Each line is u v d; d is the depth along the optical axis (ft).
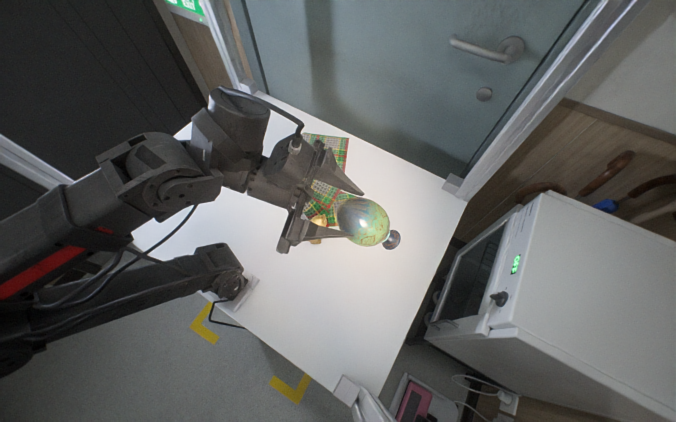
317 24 2.661
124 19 3.234
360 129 3.543
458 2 1.954
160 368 3.843
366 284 1.951
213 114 0.851
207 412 3.620
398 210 2.248
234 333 4.083
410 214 2.233
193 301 4.284
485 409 3.281
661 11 1.579
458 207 2.277
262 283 1.934
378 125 3.322
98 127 3.512
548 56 1.903
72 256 0.802
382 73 2.725
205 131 0.847
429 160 3.353
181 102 4.384
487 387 3.461
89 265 4.261
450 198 2.318
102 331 4.047
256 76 3.690
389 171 2.436
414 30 2.254
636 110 2.003
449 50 2.239
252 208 2.220
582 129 2.283
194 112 4.687
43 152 3.137
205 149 0.897
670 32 1.625
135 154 0.818
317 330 1.798
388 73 2.691
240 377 3.818
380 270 2.002
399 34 2.340
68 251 0.782
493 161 1.874
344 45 2.693
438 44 2.245
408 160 3.547
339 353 1.737
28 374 3.767
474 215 3.889
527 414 2.635
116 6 3.114
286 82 3.550
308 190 1.098
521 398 2.813
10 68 2.626
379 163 2.476
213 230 2.118
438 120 2.829
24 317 0.875
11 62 2.614
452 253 4.784
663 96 1.866
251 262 2.005
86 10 2.909
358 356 1.732
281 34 2.978
